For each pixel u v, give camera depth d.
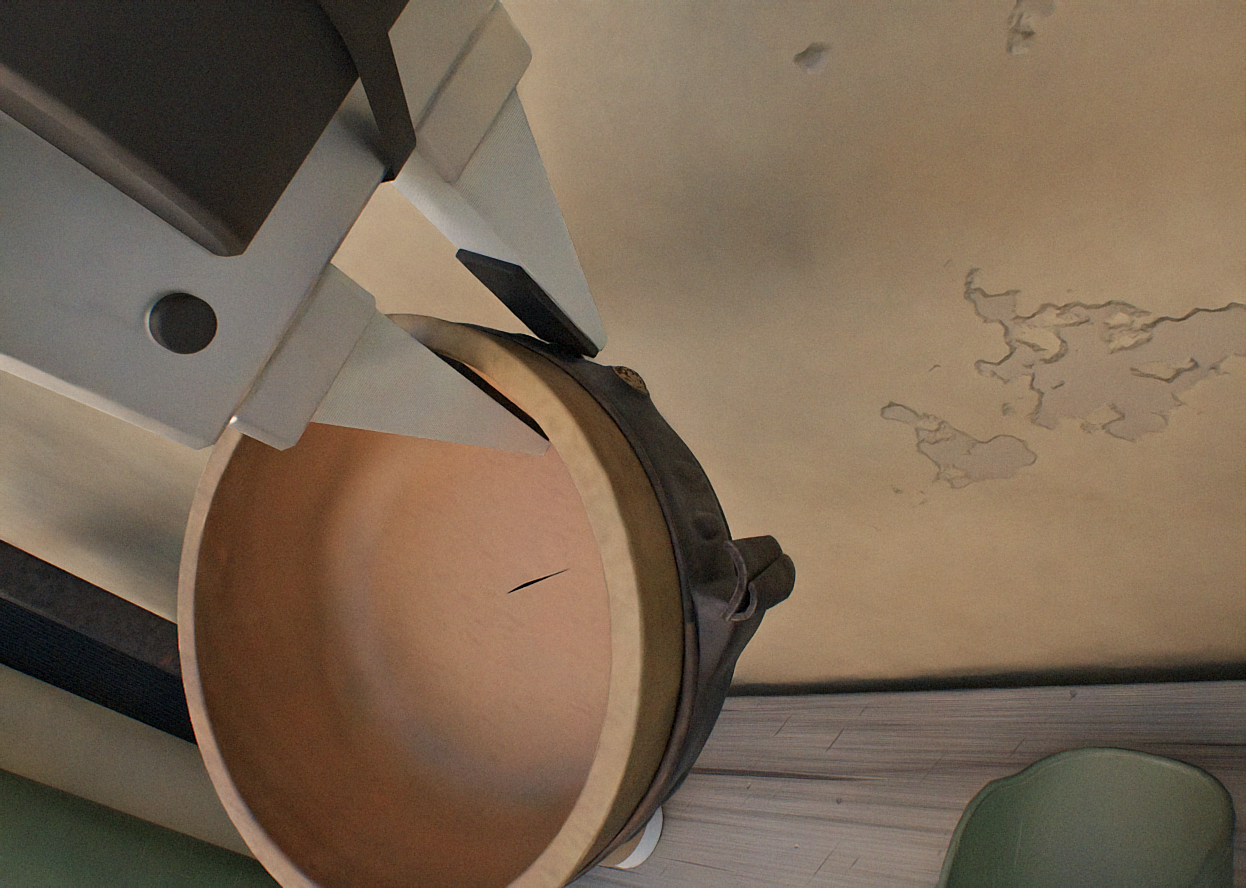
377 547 0.197
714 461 0.288
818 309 0.214
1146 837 0.256
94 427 0.446
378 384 0.116
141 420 0.078
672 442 0.151
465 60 0.105
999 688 0.344
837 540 0.307
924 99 0.159
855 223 0.188
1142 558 0.259
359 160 0.087
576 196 0.206
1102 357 0.198
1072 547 0.266
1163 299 0.180
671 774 0.131
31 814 0.390
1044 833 0.273
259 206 0.068
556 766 0.171
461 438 0.135
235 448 0.161
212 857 0.442
